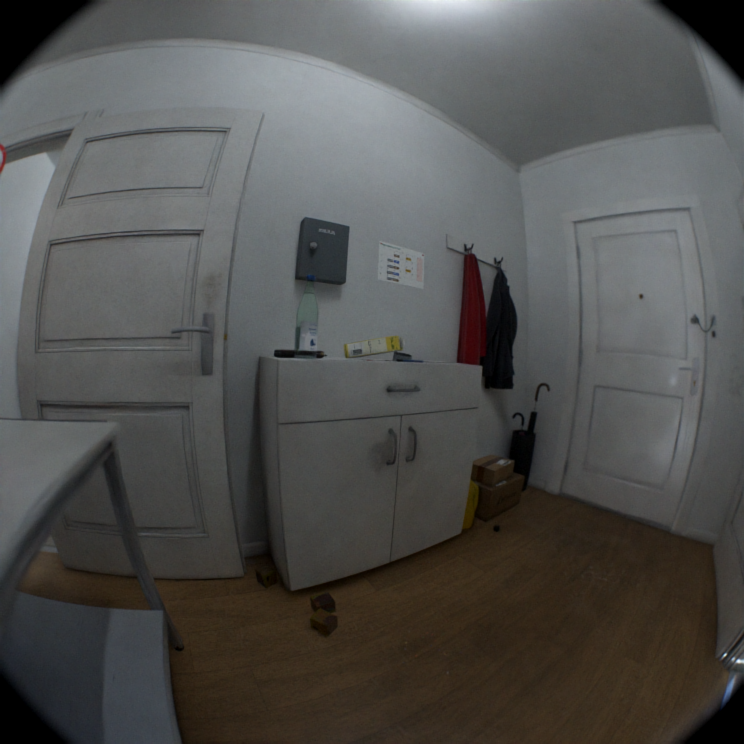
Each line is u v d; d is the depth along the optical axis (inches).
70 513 27.50
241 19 22.74
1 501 4.95
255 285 45.29
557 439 78.07
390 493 45.63
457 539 58.43
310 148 45.86
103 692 7.09
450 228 65.87
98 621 15.24
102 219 26.47
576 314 71.35
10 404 44.92
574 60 26.41
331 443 39.42
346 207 51.67
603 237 61.10
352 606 38.48
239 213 36.87
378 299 57.64
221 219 35.04
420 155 59.18
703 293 37.86
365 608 38.18
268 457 41.95
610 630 24.38
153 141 27.35
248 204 42.30
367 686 23.22
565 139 57.01
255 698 18.85
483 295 67.08
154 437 34.60
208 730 11.92
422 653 28.83
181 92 29.42
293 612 35.69
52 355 25.51
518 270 82.20
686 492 41.13
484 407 78.26
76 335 27.58
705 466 37.75
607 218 58.35
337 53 38.63
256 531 49.13
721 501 31.52
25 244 42.49
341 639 31.31
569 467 73.84
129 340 31.96
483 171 71.36
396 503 46.55
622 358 60.46
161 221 31.12
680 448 44.89
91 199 24.91
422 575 46.77
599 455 65.89
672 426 47.56
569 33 19.04
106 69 16.41
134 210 28.76
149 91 25.55
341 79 45.46
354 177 51.55
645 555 38.86
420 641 31.15
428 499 50.33
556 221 73.19
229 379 44.88
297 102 42.15
